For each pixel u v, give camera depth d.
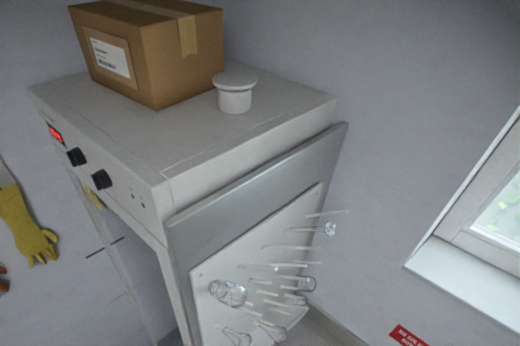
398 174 0.764
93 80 0.808
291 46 0.792
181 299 0.732
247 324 1.134
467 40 0.542
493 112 0.568
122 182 0.602
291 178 0.738
